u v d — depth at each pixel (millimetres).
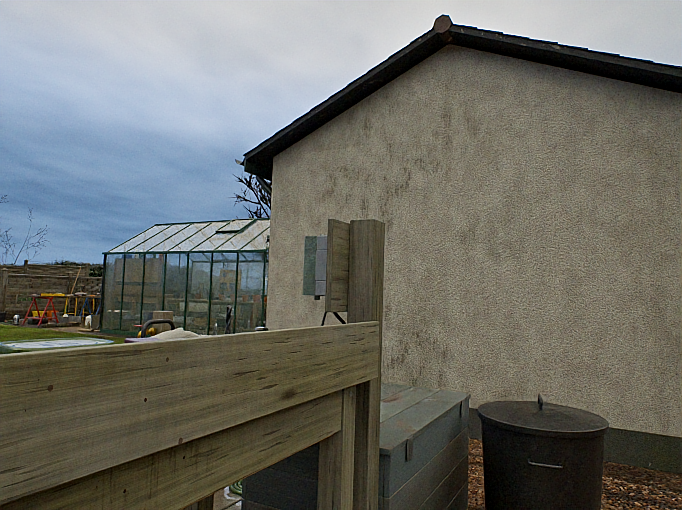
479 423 3518
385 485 1428
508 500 1780
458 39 3791
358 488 1344
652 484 2741
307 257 4352
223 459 853
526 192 3505
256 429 935
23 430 508
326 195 4310
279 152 4635
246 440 909
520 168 3538
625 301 3157
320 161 4369
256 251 8586
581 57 3245
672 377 3005
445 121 3840
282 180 4554
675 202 3072
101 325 10548
